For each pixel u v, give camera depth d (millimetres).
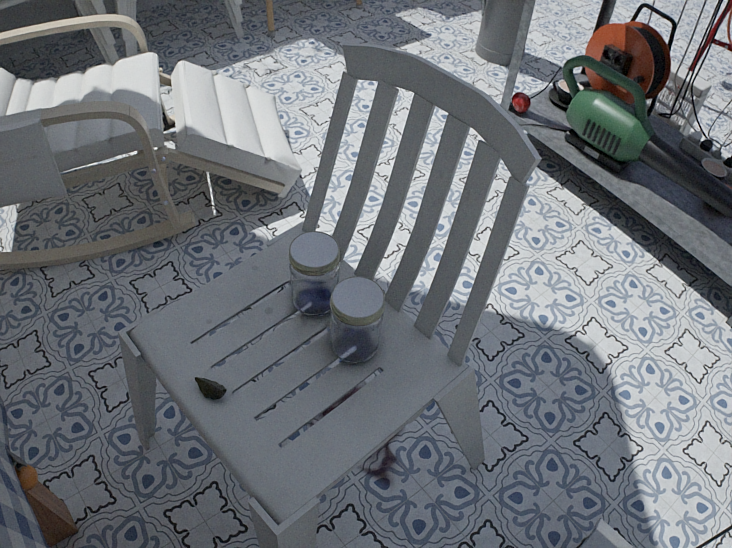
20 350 1292
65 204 1626
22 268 1458
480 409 1270
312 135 1883
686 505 1123
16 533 496
